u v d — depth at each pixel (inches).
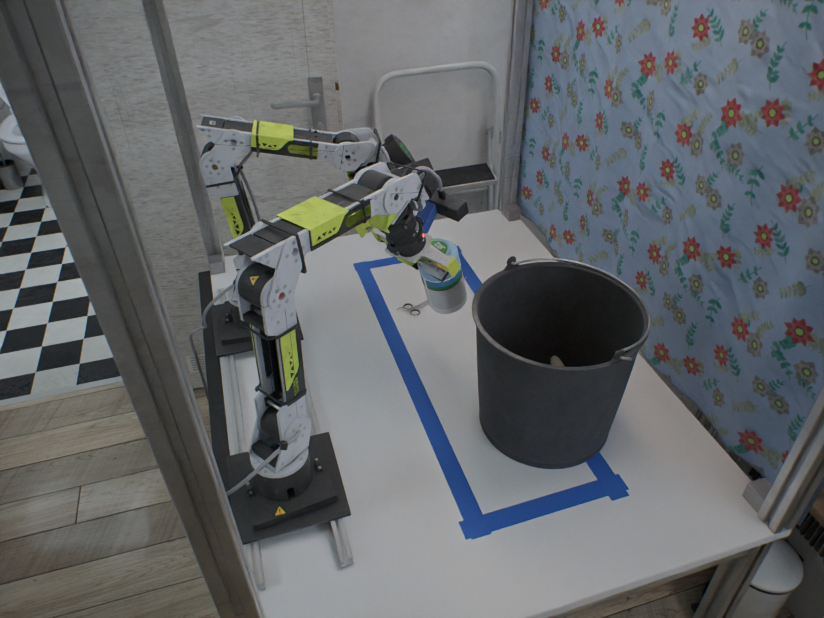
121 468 82.31
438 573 39.54
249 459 44.67
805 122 35.51
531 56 64.05
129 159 71.41
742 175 40.24
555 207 65.64
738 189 40.81
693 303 47.32
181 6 62.95
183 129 58.07
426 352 55.63
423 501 43.66
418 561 40.19
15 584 70.05
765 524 41.87
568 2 56.47
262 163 73.83
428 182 41.78
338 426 49.10
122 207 16.21
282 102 69.95
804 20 34.00
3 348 101.17
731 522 42.03
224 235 78.74
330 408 50.59
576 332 49.86
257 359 38.44
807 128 35.47
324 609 37.86
